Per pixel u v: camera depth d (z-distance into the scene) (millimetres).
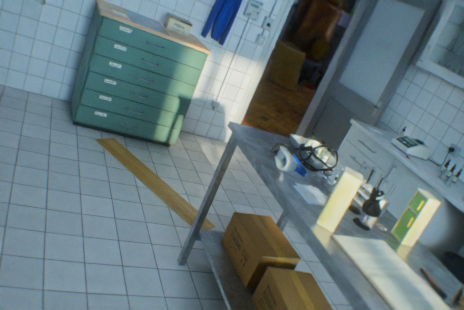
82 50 3504
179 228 2681
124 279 2097
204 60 3395
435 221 2750
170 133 3593
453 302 1354
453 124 3314
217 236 2330
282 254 2054
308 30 9472
